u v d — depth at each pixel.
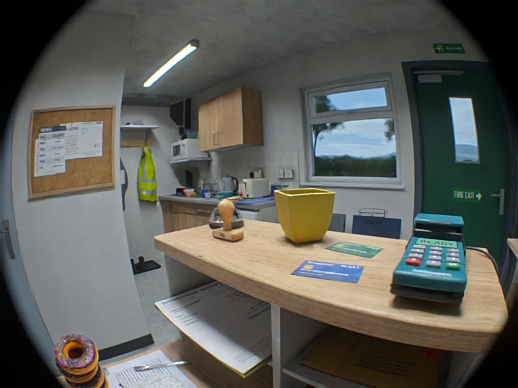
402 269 0.196
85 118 1.070
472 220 1.387
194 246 0.436
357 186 1.967
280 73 2.354
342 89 1.995
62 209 1.030
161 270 2.927
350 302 0.221
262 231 0.534
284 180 2.512
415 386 0.203
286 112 2.386
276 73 2.388
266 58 2.302
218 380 0.415
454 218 0.270
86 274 1.145
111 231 1.284
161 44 1.702
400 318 0.178
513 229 1.030
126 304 1.347
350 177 2.085
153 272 2.847
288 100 2.346
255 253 0.392
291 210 0.400
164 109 3.215
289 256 0.371
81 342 0.305
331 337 0.364
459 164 1.425
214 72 2.603
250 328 0.416
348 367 0.282
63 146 0.986
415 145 1.587
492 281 0.180
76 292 1.080
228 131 2.554
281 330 0.304
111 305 1.262
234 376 0.431
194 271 0.583
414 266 0.198
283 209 0.432
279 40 1.887
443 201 1.566
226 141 2.594
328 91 2.094
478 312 0.141
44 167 0.904
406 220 1.732
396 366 0.257
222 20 1.481
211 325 0.425
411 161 1.644
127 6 0.997
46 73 0.792
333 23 1.516
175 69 2.340
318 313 0.239
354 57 1.787
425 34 1.271
